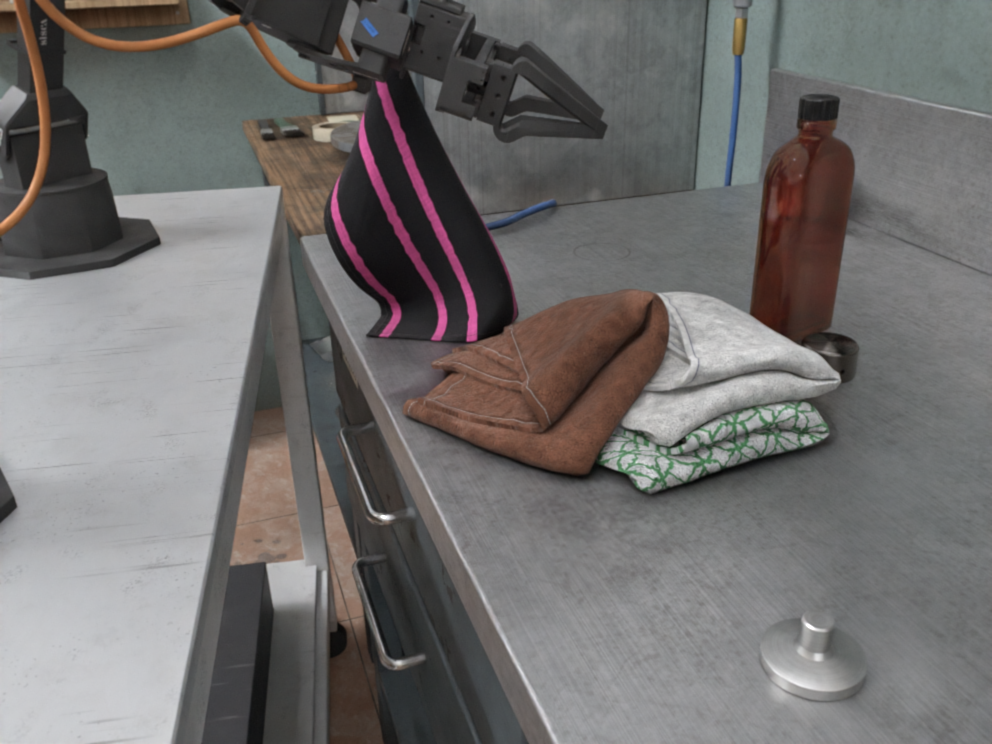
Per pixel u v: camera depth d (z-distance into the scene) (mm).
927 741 423
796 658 457
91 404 717
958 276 968
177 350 807
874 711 439
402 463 695
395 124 802
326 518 2080
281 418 2513
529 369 683
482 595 523
